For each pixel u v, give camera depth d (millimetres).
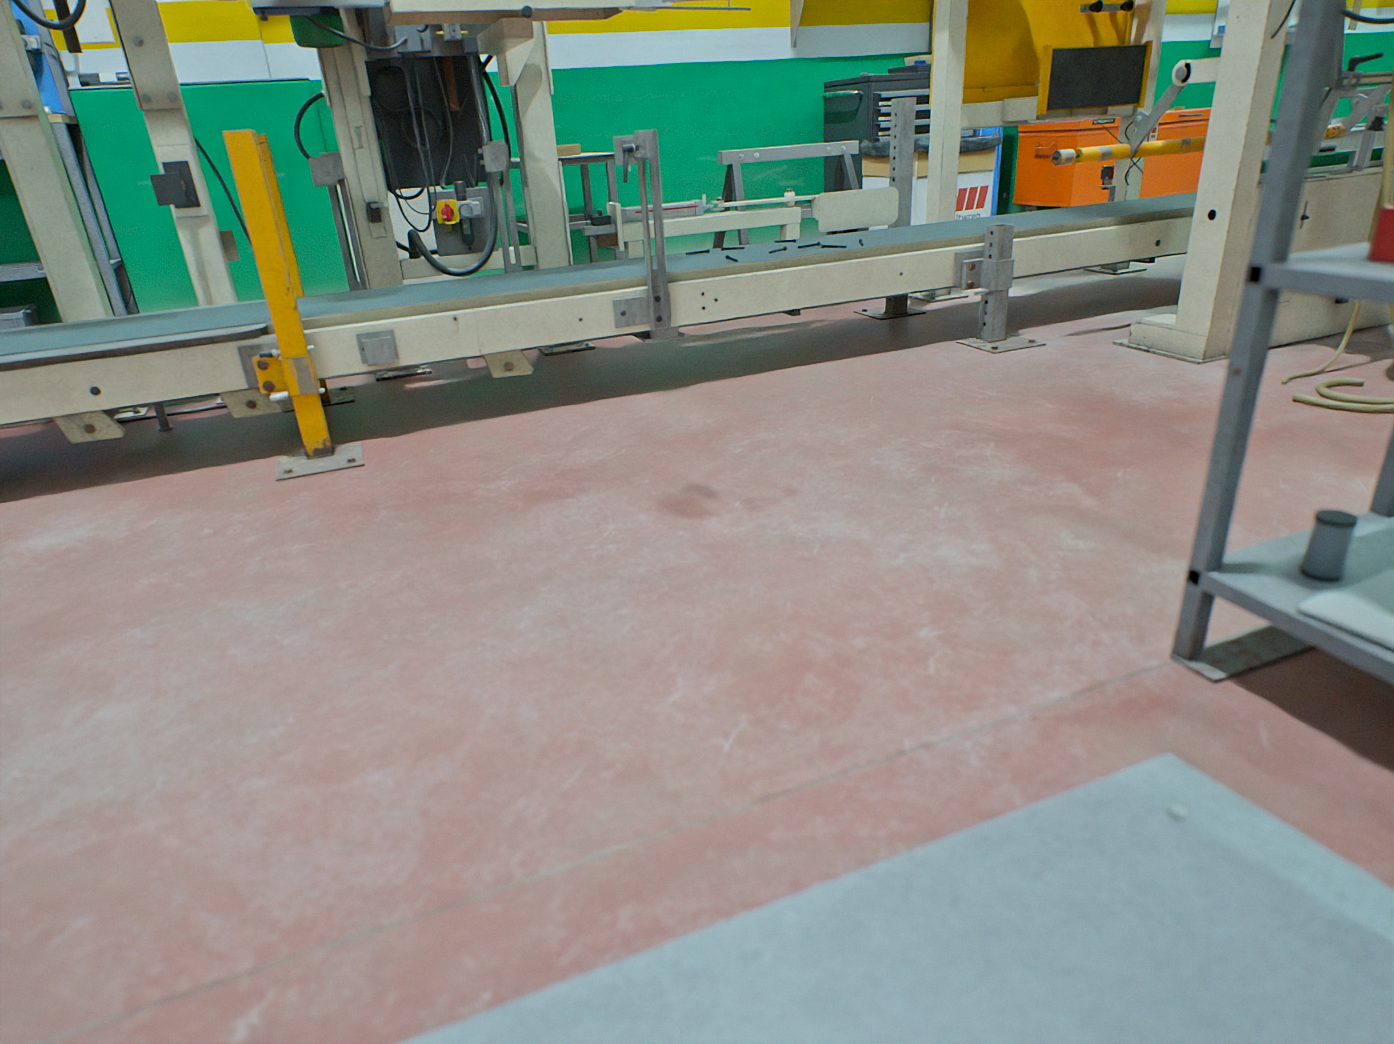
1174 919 783
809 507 1711
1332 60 2144
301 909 880
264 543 1719
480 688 1216
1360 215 2459
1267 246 944
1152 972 734
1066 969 745
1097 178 4976
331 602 1476
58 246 2463
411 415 2472
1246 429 1030
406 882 904
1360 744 1002
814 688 1167
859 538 1571
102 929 873
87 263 2503
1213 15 5598
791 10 4601
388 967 812
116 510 1936
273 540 1730
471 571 1550
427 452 2165
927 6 4884
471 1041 734
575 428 2266
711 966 783
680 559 1540
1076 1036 686
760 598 1396
